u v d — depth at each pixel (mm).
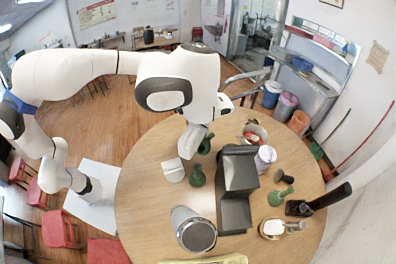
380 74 401
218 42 3369
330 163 1253
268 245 336
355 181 506
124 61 274
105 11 2581
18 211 571
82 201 556
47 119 1869
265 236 328
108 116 1878
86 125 1752
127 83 2524
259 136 646
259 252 323
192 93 260
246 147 351
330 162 1253
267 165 460
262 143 620
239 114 778
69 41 2583
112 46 3553
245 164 340
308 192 453
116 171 710
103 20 2766
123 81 2595
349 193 208
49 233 407
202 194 486
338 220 393
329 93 941
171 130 693
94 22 2673
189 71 227
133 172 535
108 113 1924
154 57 271
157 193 483
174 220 288
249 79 2643
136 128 1720
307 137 1596
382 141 332
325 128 1301
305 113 1490
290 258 279
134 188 489
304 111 1605
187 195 482
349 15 448
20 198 721
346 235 225
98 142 1551
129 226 386
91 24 2670
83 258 613
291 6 1094
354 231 197
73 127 1721
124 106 2028
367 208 226
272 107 1997
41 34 1817
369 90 592
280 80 1900
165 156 594
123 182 501
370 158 394
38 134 249
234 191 303
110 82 2614
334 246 233
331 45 791
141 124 1768
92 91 2418
